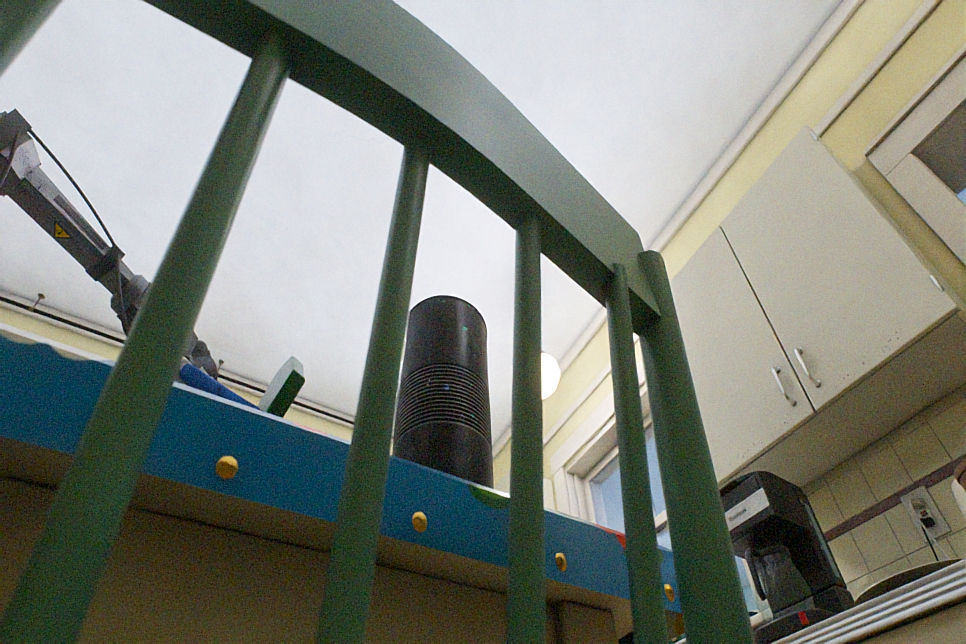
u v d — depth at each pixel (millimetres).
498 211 243
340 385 3367
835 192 1543
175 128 2225
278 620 275
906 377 1348
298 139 2284
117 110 2163
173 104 2159
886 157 1721
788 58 2166
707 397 1789
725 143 2401
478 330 496
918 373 1340
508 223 248
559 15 2015
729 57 2151
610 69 2158
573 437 2968
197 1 181
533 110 2254
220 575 271
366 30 218
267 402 603
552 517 344
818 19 2073
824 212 1559
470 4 1975
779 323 1603
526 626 154
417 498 291
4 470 239
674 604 368
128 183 2378
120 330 2960
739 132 2364
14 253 2590
